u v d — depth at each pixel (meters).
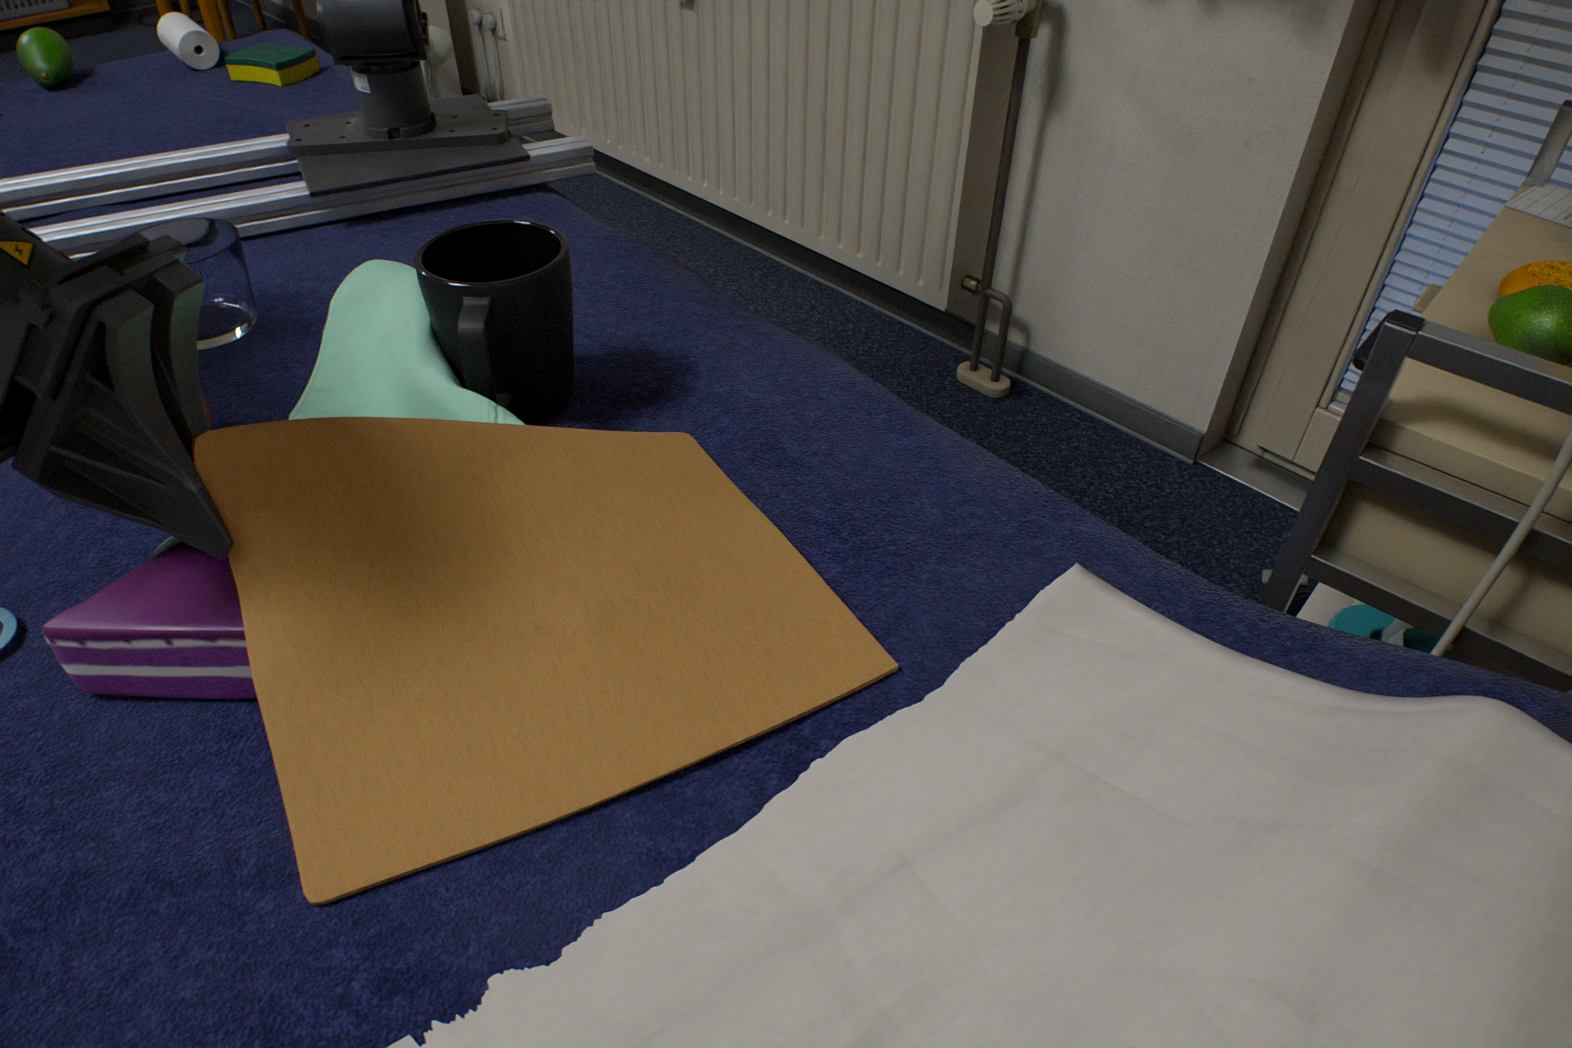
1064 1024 0.329
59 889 0.399
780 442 0.641
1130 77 1.489
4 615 0.513
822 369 0.714
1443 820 0.350
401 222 0.896
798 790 0.444
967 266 1.779
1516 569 0.651
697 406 0.676
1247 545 1.548
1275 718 0.448
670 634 0.486
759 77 1.880
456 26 2.867
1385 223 1.393
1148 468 1.695
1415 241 1.392
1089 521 0.588
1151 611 0.528
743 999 0.369
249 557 0.441
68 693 0.483
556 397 0.655
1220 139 1.433
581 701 0.458
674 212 2.463
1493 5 1.194
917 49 1.595
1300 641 0.495
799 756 0.458
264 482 0.435
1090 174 1.611
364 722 0.440
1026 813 0.427
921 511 0.594
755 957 0.382
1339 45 1.267
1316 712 0.445
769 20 1.803
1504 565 0.628
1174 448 1.716
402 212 0.912
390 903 0.403
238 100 1.145
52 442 0.393
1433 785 0.365
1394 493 0.662
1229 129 1.417
